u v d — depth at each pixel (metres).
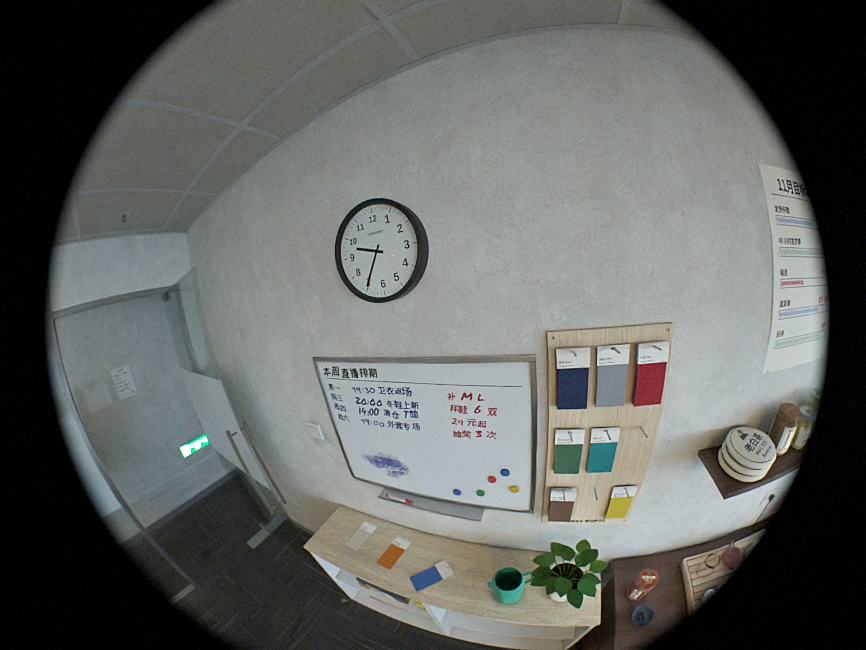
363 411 0.863
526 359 0.604
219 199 0.994
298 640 0.621
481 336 0.652
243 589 0.888
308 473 1.194
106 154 0.278
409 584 0.684
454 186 0.588
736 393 0.405
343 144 0.670
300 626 0.731
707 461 0.415
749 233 0.327
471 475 0.757
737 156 0.287
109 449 0.954
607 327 0.523
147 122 0.314
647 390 0.485
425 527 0.942
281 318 0.945
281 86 0.476
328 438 1.014
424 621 0.828
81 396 0.802
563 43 0.382
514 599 0.541
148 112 0.284
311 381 0.958
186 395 1.893
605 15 0.270
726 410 0.424
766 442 0.283
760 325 0.351
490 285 0.614
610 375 0.524
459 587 0.654
